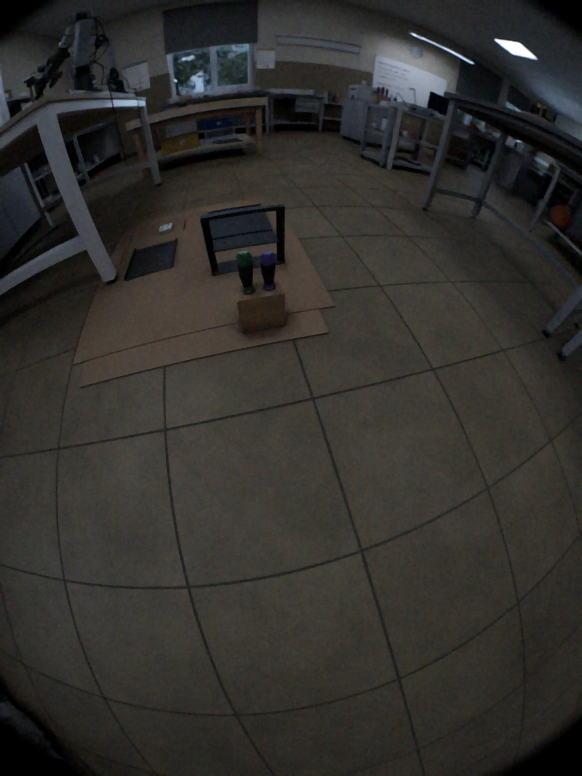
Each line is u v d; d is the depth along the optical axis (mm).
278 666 271
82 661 192
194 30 1130
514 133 628
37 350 622
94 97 346
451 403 560
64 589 290
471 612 302
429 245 955
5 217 857
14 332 674
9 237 964
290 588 363
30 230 1248
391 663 263
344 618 329
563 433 504
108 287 764
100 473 449
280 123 2971
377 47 1730
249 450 498
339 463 488
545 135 324
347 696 225
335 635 310
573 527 351
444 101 1860
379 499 450
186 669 248
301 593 358
